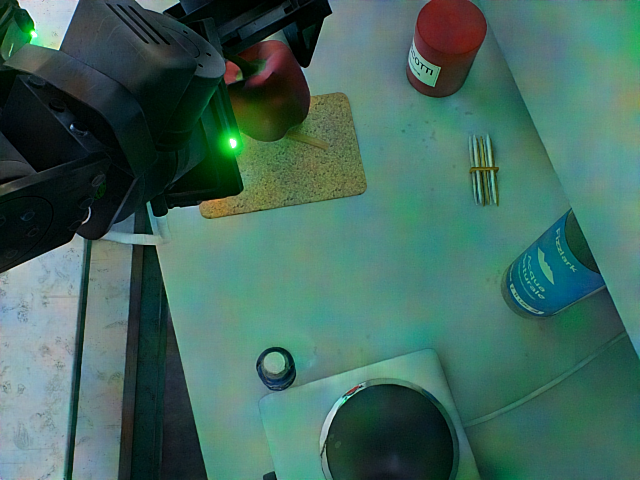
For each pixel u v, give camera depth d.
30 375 0.919
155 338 1.525
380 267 0.880
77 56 0.295
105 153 0.296
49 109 0.296
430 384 0.769
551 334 0.852
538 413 0.820
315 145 0.921
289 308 0.860
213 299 0.863
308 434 0.750
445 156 0.934
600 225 0.323
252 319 0.855
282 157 0.925
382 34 0.999
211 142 0.412
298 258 0.883
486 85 0.972
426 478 0.726
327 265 0.880
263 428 0.811
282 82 0.529
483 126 0.950
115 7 0.292
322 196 0.906
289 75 0.531
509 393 0.827
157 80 0.286
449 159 0.932
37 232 0.293
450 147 0.938
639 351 0.319
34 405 0.905
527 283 0.770
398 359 0.781
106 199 0.341
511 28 0.359
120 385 1.391
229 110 0.434
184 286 0.869
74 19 0.291
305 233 0.894
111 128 0.296
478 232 0.897
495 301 0.866
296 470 0.737
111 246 1.491
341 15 1.010
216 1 0.474
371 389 0.757
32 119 0.303
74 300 0.954
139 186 0.338
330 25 1.004
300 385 0.777
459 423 0.757
